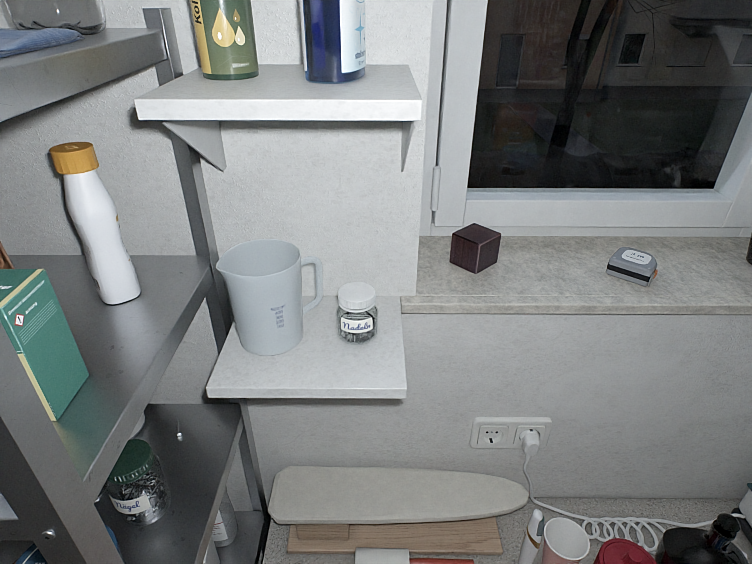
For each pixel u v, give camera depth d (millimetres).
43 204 693
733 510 993
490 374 863
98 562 410
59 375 450
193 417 855
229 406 877
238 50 482
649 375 862
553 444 962
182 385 881
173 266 690
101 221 554
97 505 712
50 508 353
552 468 1001
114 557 435
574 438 952
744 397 890
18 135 641
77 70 383
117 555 440
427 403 903
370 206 692
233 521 990
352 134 638
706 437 949
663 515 1008
